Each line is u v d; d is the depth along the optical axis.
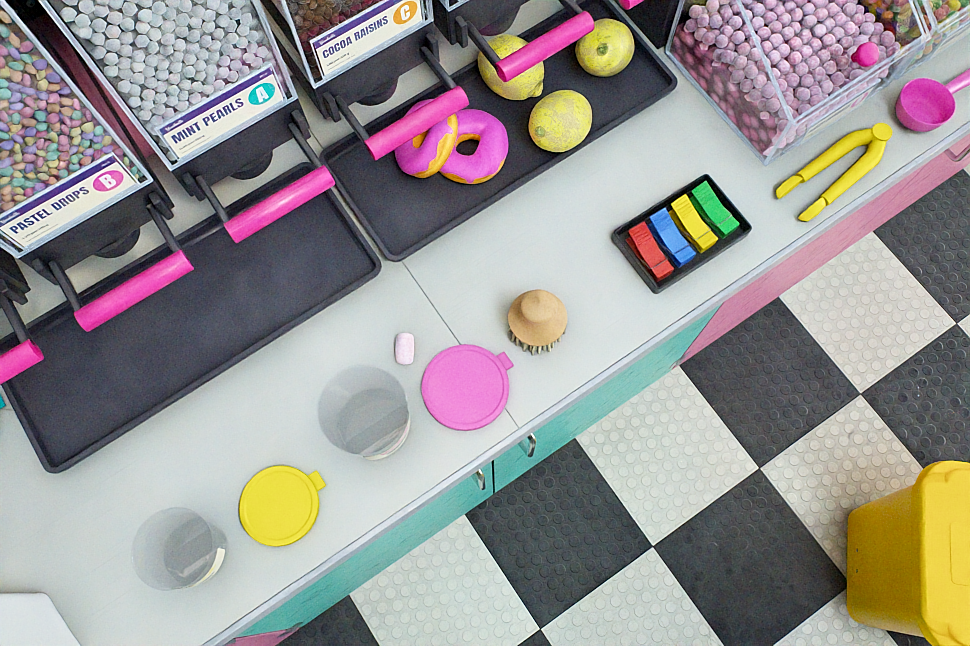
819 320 1.968
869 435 1.882
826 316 1.971
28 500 0.971
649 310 1.033
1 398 1.004
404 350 0.998
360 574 1.528
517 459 1.500
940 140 1.101
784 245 1.057
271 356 1.021
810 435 1.884
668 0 1.060
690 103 1.123
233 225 0.779
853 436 1.882
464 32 0.846
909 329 1.958
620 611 1.773
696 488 1.850
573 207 1.078
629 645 1.751
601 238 1.064
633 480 1.858
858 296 1.985
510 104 1.122
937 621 1.342
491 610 1.777
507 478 1.662
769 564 1.798
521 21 1.168
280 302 1.039
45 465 0.961
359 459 0.980
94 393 1.006
